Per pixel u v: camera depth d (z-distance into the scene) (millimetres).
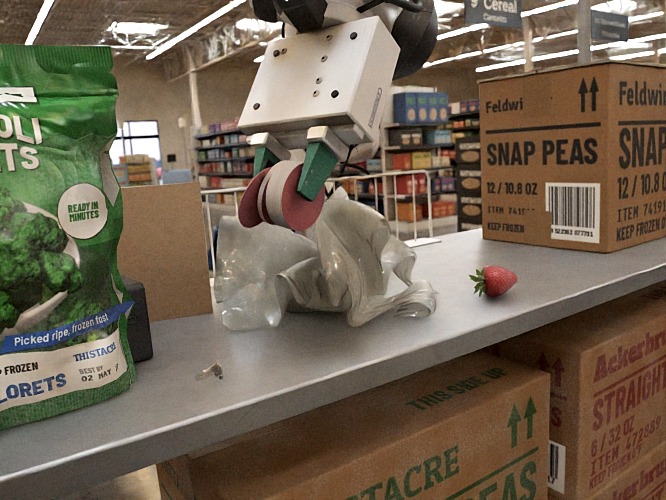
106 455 324
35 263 343
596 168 750
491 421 630
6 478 295
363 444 550
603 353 696
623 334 723
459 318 522
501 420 640
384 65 421
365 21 416
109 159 393
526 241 861
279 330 522
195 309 587
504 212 889
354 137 404
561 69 773
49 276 351
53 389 360
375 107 413
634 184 779
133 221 554
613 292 621
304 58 438
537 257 767
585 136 756
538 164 823
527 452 677
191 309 586
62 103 360
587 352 674
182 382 412
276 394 386
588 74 738
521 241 871
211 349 481
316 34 442
